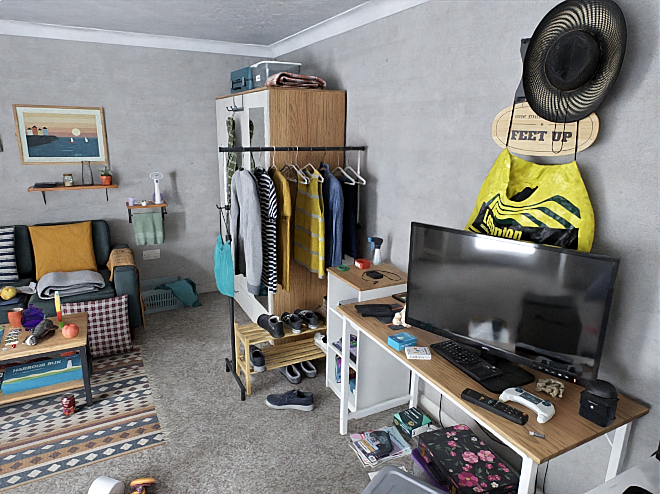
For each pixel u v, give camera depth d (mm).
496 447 2155
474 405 1459
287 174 2997
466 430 2112
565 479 1827
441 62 2215
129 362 3102
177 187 4083
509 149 1663
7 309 2946
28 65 3378
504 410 1399
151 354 3224
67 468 2143
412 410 2542
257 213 2406
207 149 4123
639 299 1496
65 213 3725
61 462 2178
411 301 1884
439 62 2228
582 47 1329
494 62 1927
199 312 3960
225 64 4016
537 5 1717
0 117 3377
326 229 2805
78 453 2239
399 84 2535
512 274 1564
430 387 2572
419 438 2063
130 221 3966
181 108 3938
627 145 1479
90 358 2922
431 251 1773
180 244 4219
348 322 2233
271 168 2703
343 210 2660
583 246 1536
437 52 2233
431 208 2399
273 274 2556
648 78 1402
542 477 1929
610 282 1357
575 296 1434
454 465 1891
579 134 1510
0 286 3267
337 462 2213
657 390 1475
